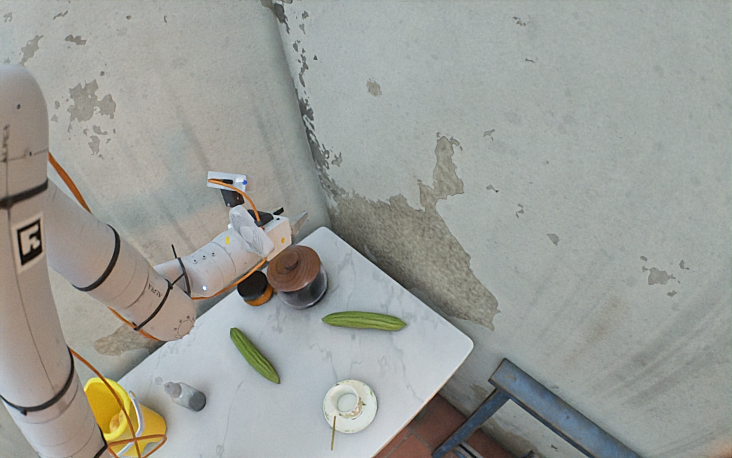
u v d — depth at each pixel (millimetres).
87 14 282
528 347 532
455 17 286
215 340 686
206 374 625
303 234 919
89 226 205
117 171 466
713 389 188
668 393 276
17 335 102
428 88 383
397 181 570
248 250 450
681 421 254
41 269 128
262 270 823
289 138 717
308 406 560
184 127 526
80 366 539
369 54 422
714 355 188
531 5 216
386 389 567
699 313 206
